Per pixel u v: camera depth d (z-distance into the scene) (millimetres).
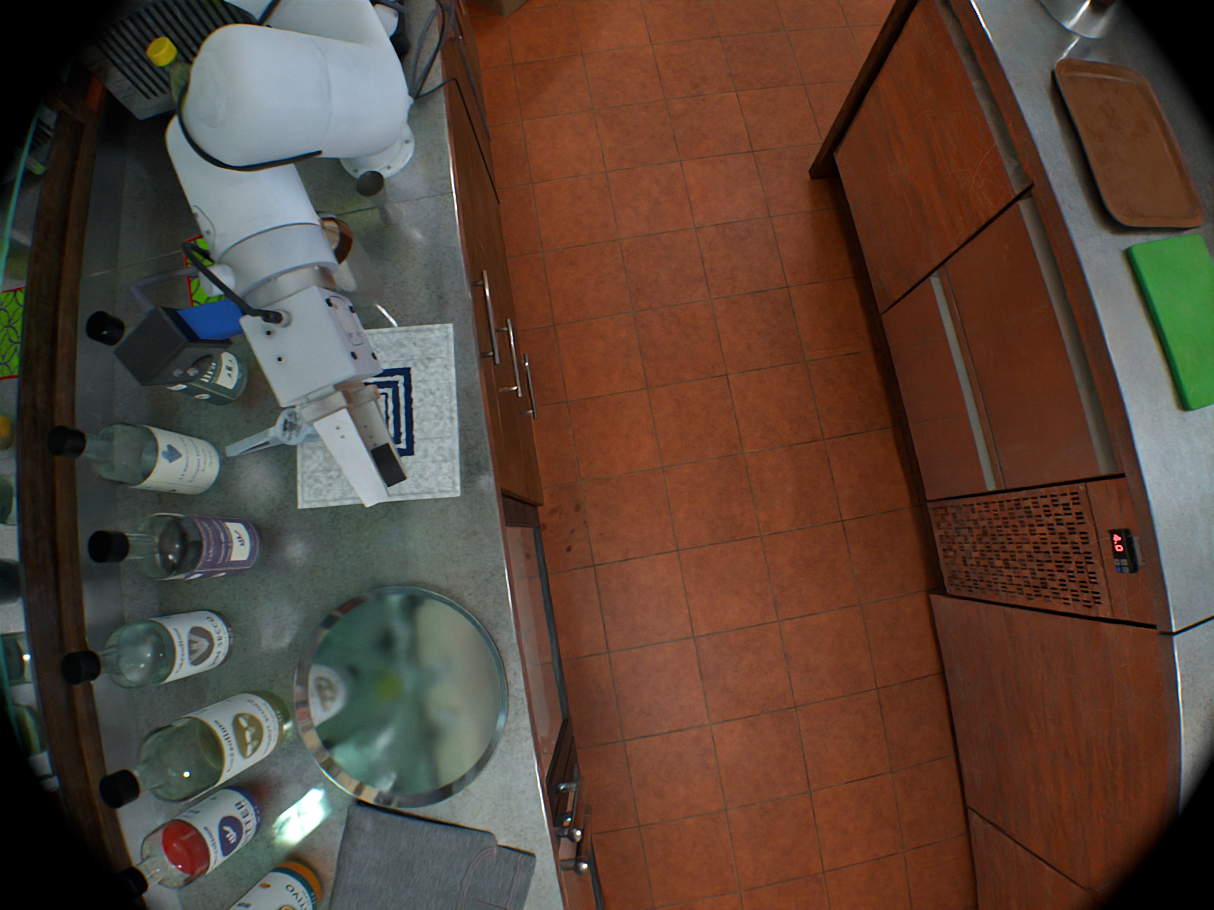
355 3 359
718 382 1783
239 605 800
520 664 792
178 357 359
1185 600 804
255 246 348
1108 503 938
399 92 367
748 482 1734
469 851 742
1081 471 994
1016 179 1030
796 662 1653
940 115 1195
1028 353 1086
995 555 1395
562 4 2010
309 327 360
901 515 1720
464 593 806
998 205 1084
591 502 1723
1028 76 952
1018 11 979
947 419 1411
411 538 818
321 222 686
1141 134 934
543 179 1890
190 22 746
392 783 761
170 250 889
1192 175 928
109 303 858
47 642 646
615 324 1811
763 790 1595
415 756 767
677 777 1601
